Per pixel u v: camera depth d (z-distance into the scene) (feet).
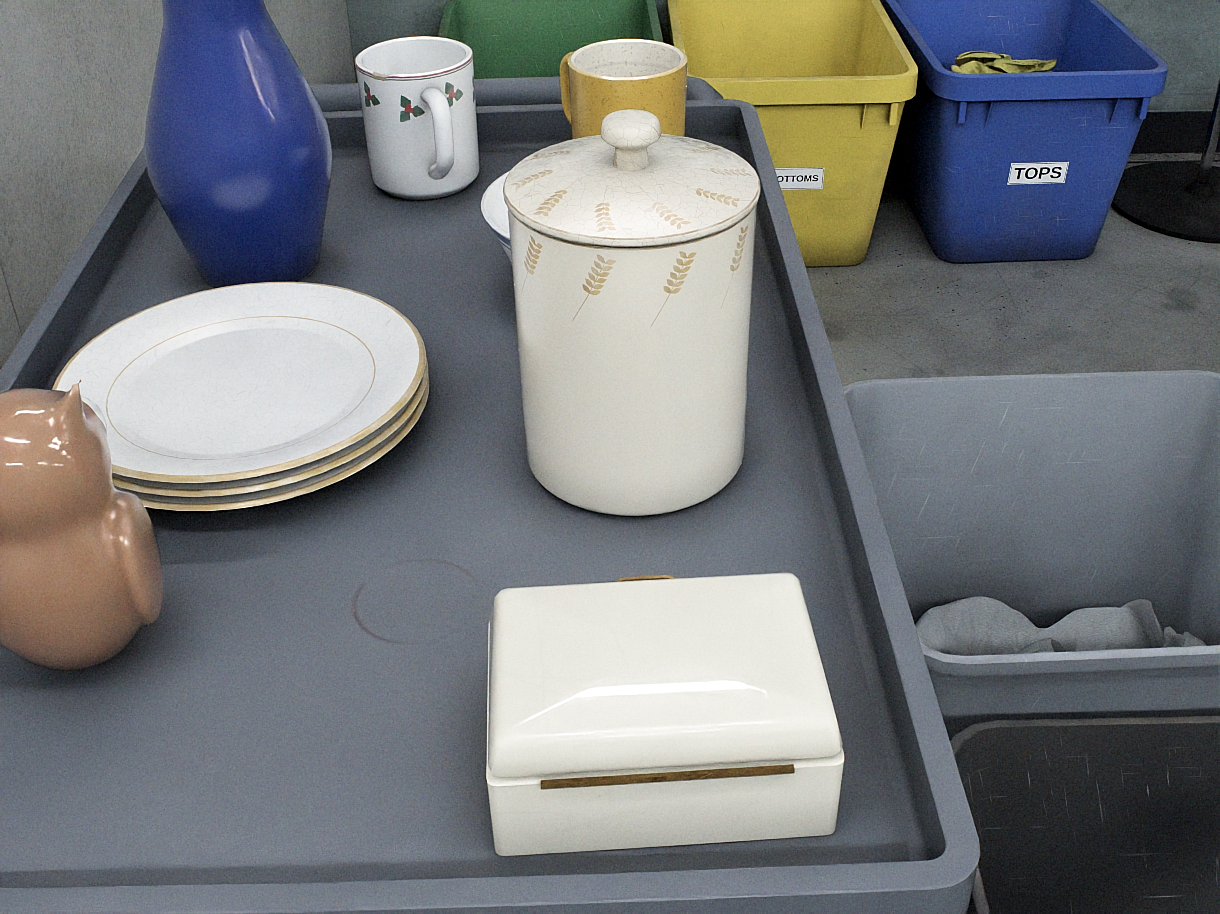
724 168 2.064
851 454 2.178
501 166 3.374
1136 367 7.649
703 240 1.941
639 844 1.669
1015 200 8.386
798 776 1.615
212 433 2.289
